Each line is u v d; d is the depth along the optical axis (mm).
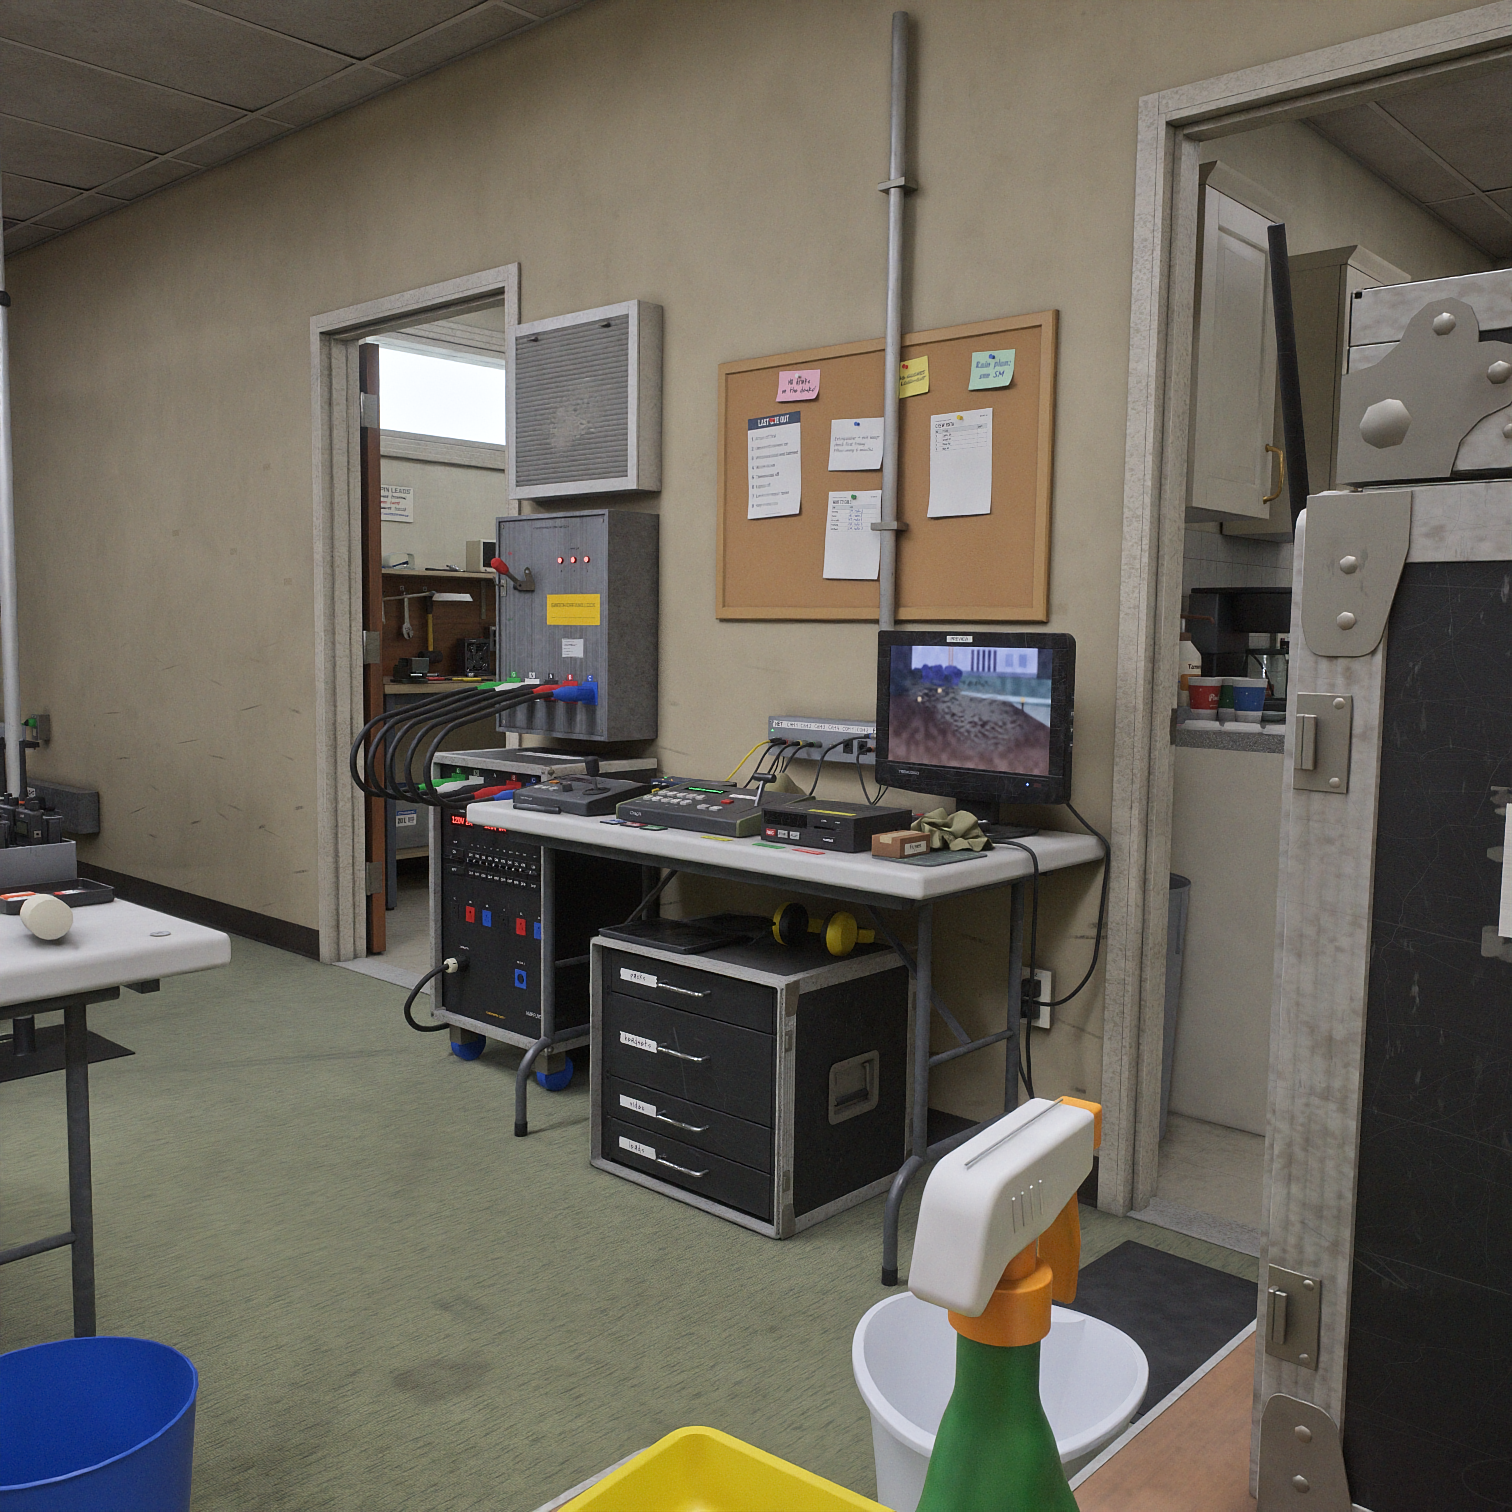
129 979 1652
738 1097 2655
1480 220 5251
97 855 5848
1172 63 2517
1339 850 560
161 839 5437
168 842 5398
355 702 4638
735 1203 2677
